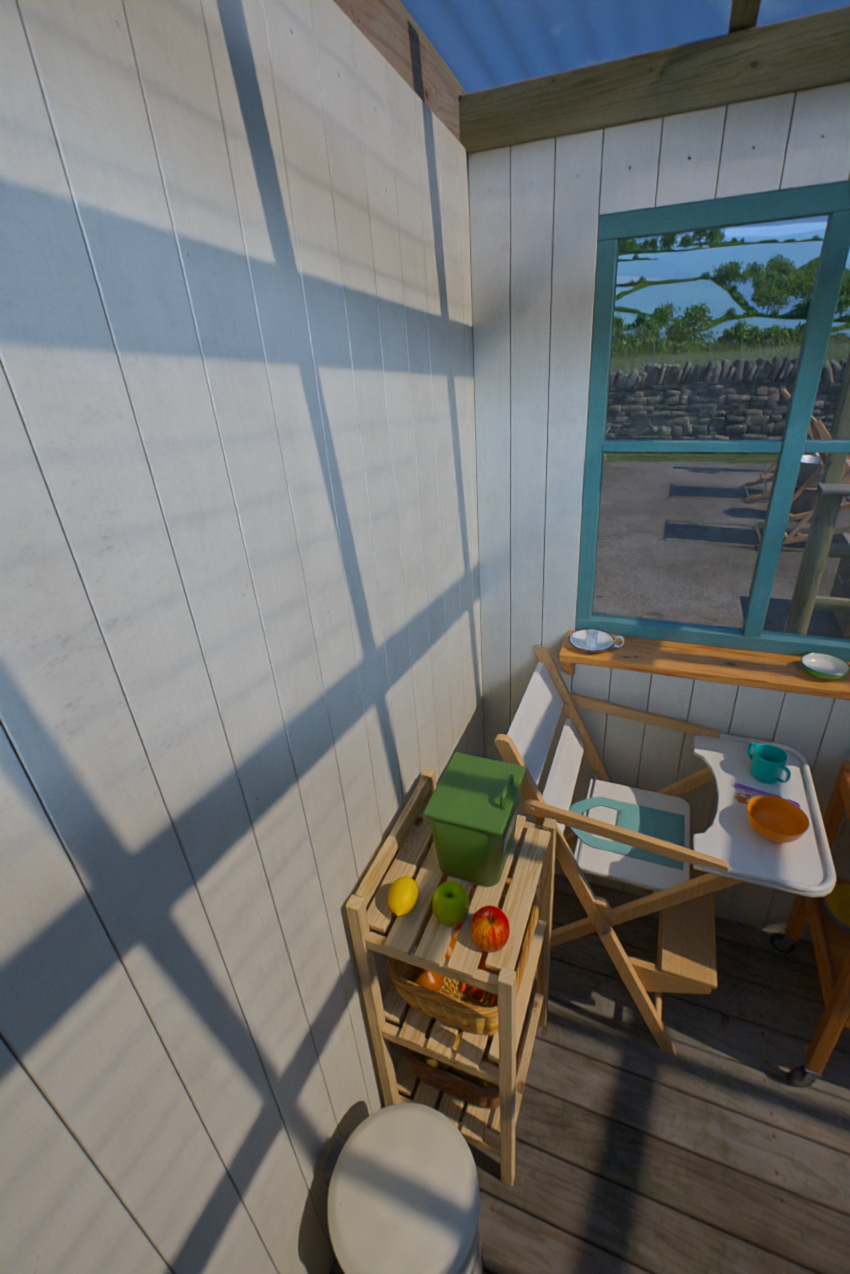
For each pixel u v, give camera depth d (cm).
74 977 57.0
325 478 87.9
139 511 57.6
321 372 83.6
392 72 91.9
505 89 115.6
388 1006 129.6
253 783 80.2
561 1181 137.1
